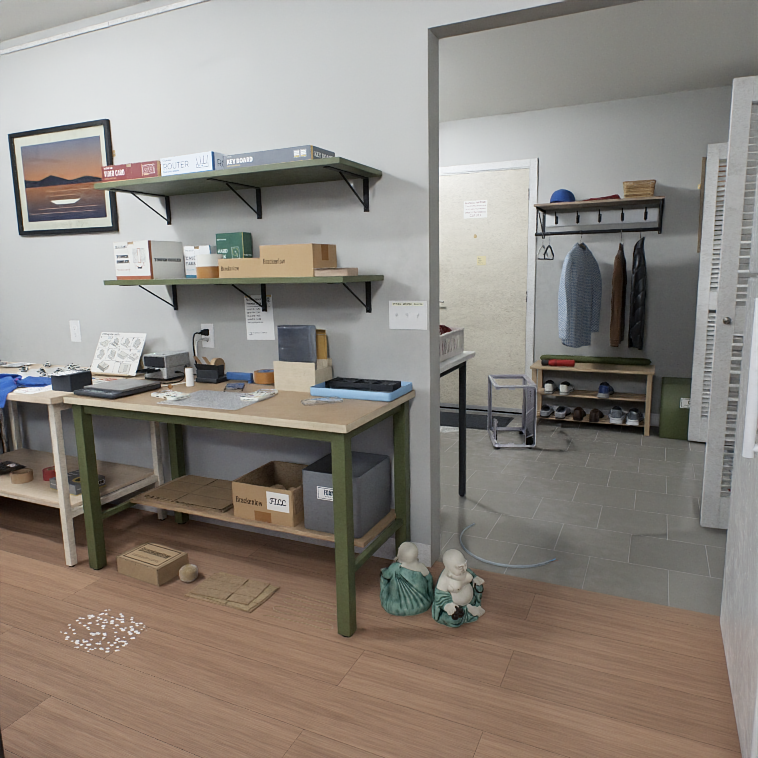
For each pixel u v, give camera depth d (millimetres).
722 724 1633
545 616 2154
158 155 2782
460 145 4940
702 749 1550
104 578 2489
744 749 1435
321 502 2282
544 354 4927
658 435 4402
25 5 2686
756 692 1331
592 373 4791
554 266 4782
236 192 2441
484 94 4212
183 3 2577
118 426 3187
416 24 2188
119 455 3219
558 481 3503
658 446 4136
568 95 4280
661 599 2248
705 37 3234
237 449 2867
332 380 2440
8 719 1706
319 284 2533
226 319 2770
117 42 2777
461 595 2102
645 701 1725
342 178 2364
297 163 2092
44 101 3032
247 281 2261
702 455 3923
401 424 2393
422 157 2258
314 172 2207
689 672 1843
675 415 4268
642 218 4447
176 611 2235
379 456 2472
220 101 2593
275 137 2508
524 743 1582
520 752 1553
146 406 2243
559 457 3942
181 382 2690
